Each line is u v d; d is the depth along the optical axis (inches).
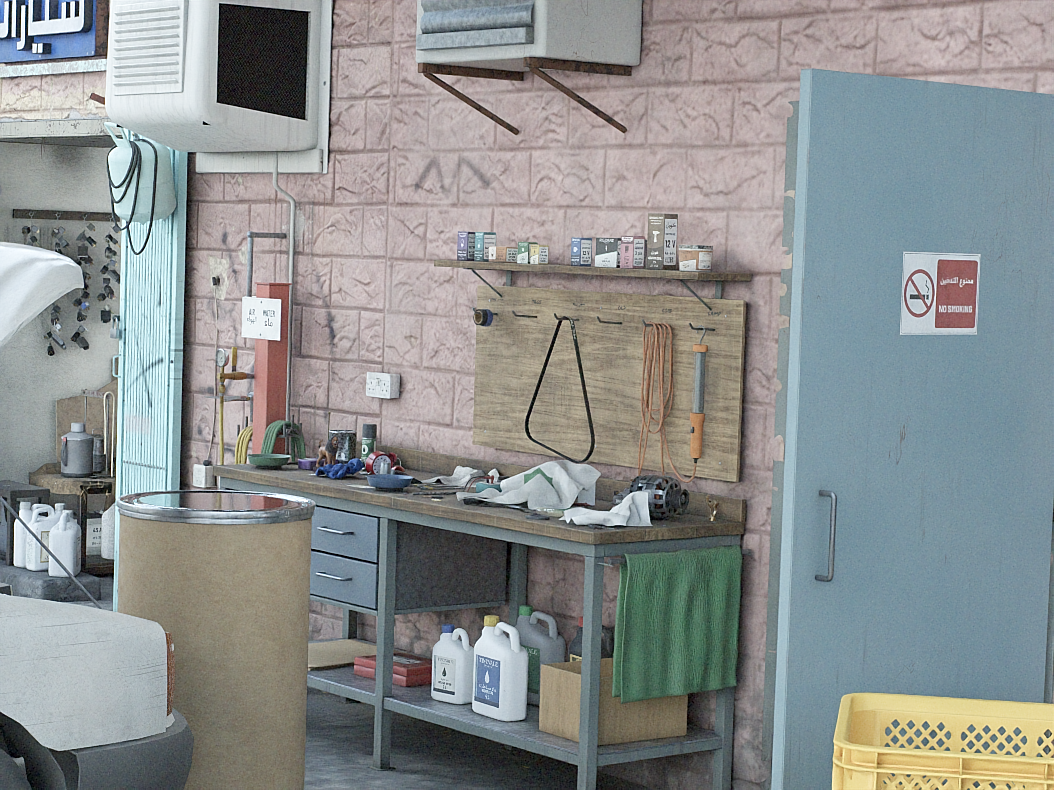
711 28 288.36
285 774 275.38
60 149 467.39
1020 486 244.06
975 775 190.60
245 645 270.30
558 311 307.97
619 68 297.76
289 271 357.10
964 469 237.75
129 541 272.99
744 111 284.14
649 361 292.16
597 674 271.87
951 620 238.09
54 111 415.17
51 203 467.06
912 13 263.60
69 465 458.46
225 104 343.04
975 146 235.28
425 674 311.59
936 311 233.05
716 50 287.20
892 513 230.81
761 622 283.20
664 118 294.81
